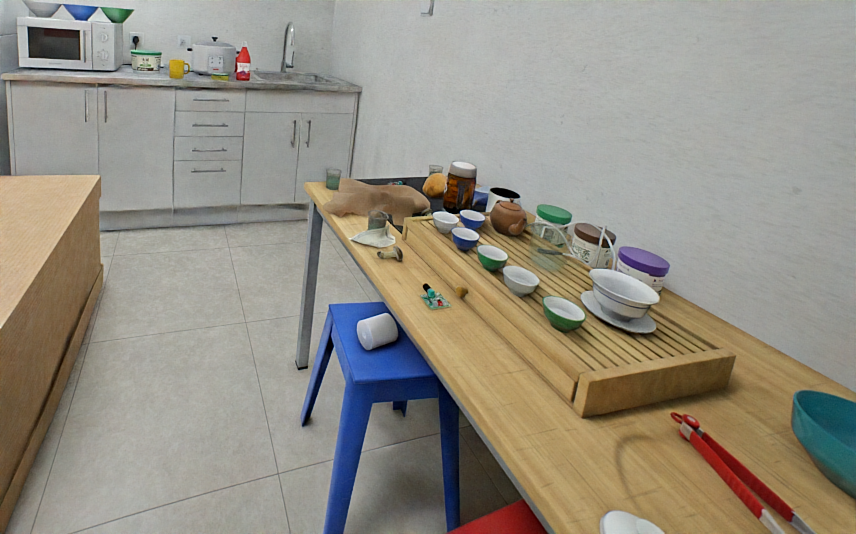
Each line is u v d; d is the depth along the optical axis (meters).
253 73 2.703
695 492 0.511
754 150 0.810
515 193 1.171
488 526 0.683
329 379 1.457
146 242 2.245
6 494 0.977
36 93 2.032
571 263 0.891
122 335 1.580
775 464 0.559
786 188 0.772
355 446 0.953
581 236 0.981
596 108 1.099
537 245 0.964
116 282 1.889
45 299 1.171
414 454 1.224
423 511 1.087
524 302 0.742
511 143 1.378
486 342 0.712
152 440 1.203
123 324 1.636
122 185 2.245
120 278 1.920
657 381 0.617
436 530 1.051
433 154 1.799
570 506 0.477
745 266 0.821
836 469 0.525
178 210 2.432
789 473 0.549
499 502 1.127
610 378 0.585
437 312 0.780
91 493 1.070
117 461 1.144
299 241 2.395
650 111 0.976
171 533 1.002
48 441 1.185
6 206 1.448
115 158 2.205
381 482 1.143
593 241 0.961
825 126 0.732
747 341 0.787
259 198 2.493
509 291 0.771
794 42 0.767
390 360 0.997
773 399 0.662
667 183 0.941
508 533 0.677
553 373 0.627
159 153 2.266
